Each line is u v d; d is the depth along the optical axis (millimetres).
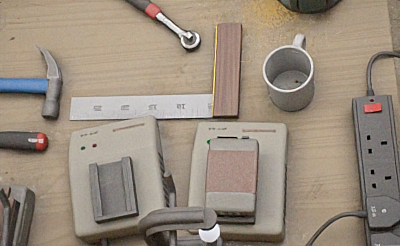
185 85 1421
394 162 1278
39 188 1406
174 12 1472
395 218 1228
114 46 1470
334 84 1374
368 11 1406
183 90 1419
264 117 1377
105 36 1480
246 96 1395
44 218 1387
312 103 1370
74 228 1310
